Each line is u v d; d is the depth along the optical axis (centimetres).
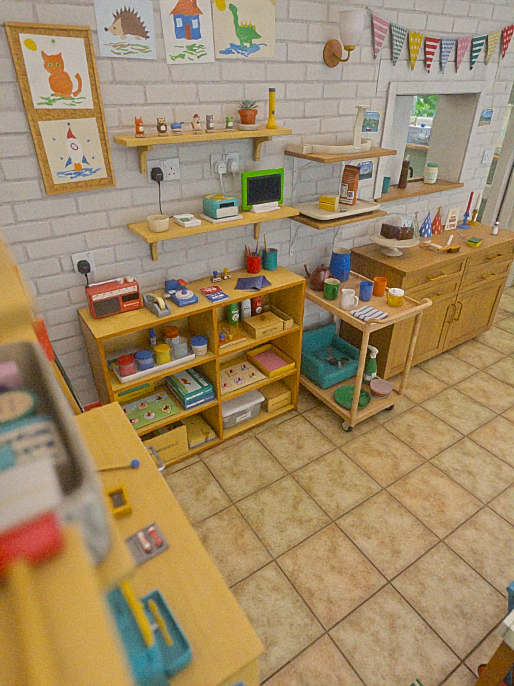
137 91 164.3
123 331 172.9
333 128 221.3
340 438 241.8
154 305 181.3
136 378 189.8
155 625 73.2
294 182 222.3
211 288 203.3
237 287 207.7
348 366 263.4
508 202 389.5
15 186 156.0
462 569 177.6
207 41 169.7
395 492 210.5
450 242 274.6
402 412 260.8
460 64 250.4
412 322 266.2
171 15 159.0
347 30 185.8
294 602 166.4
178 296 190.4
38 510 43.7
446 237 286.1
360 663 149.2
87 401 213.0
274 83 193.2
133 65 159.7
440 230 292.1
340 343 275.4
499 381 287.3
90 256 180.8
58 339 190.6
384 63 220.9
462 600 167.2
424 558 181.7
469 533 191.7
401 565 179.1
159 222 171.9
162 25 158.8
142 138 160.7
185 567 87.5
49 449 54.1
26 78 143.1
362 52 210.8
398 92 232.4
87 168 165.2
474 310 304.7
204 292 199.5
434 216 301.1
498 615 162.5
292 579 174.0
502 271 302.1
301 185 226.3
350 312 215.2
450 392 277.2
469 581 173.4
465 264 269.5
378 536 190.3
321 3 188.8
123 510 96.6
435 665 148.7
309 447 235.9
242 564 179.3
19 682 25.8
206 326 205.0
